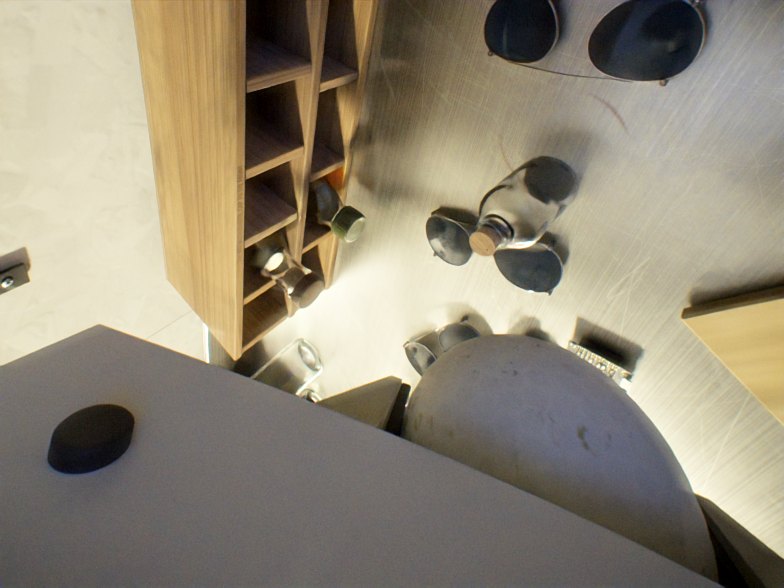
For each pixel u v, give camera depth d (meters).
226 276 0.409
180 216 0.441
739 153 0.247
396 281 0.469
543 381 0.069
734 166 0.250
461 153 0.362
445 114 0.361
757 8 0.226
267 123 0.408
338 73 0.384
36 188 0.402
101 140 0.424
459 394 0.071
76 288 0.481
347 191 0.477
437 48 0.347
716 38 0.238
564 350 0.078
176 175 0.415
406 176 0.411
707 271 0.274
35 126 0.378
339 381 0.618
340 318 0.566
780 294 0.246
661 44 0.244
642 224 0.288
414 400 0.079
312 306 0.605
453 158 0.369
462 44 0.332
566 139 0.302
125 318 0.553
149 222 0.511
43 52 0.358
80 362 0.051
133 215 0.490
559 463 0.061
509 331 0.388
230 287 0.411
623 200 0.291
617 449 0.063
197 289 0.473
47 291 0.458
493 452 0.063
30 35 0.347
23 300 0.444
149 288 0.559
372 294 0.504
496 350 0.076
